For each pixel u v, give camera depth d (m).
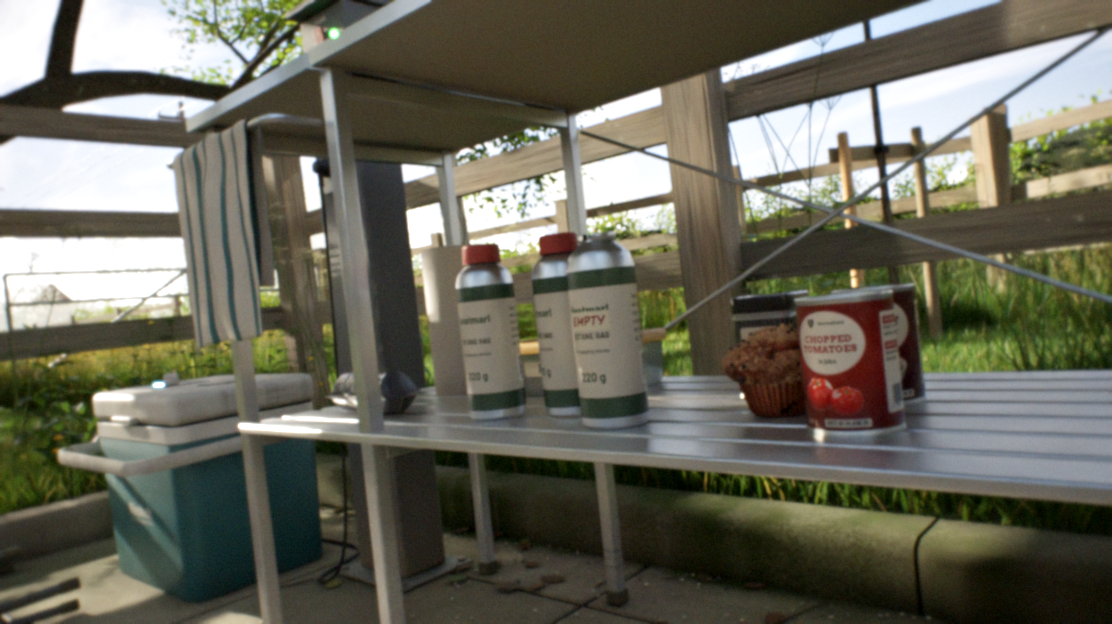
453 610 1.246
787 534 1.190
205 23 10.409
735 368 0.701
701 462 0.577
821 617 1.079
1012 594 0.984
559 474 1.684
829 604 1.118
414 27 0.781
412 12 0.732
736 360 0.699
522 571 1.392
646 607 1.176
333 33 1.394
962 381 0.795
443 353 1.167
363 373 0.869
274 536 1.513
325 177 1.408
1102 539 1.002
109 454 1.607
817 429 0.608
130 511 1.560
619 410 0.723
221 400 1.446
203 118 1.035
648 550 1.369
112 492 1.621
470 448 0.753
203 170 0.937
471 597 1.294
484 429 0.834
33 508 1.944
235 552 1.453
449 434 0.805
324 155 1.194
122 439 1.545
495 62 0.921
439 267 1.159
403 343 1.423
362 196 1.382
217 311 0.940
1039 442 0.512
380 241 1.399
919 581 1.076
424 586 1.370
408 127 1.196
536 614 1.195
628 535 1.397
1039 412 0.606
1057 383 0.725
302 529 1.559
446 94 0.993
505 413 0.867
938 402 0.704
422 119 1.155
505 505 1.610
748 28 0.895
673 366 3.389
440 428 0.853
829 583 1.148
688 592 1.216
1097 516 1.073
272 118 0.837
